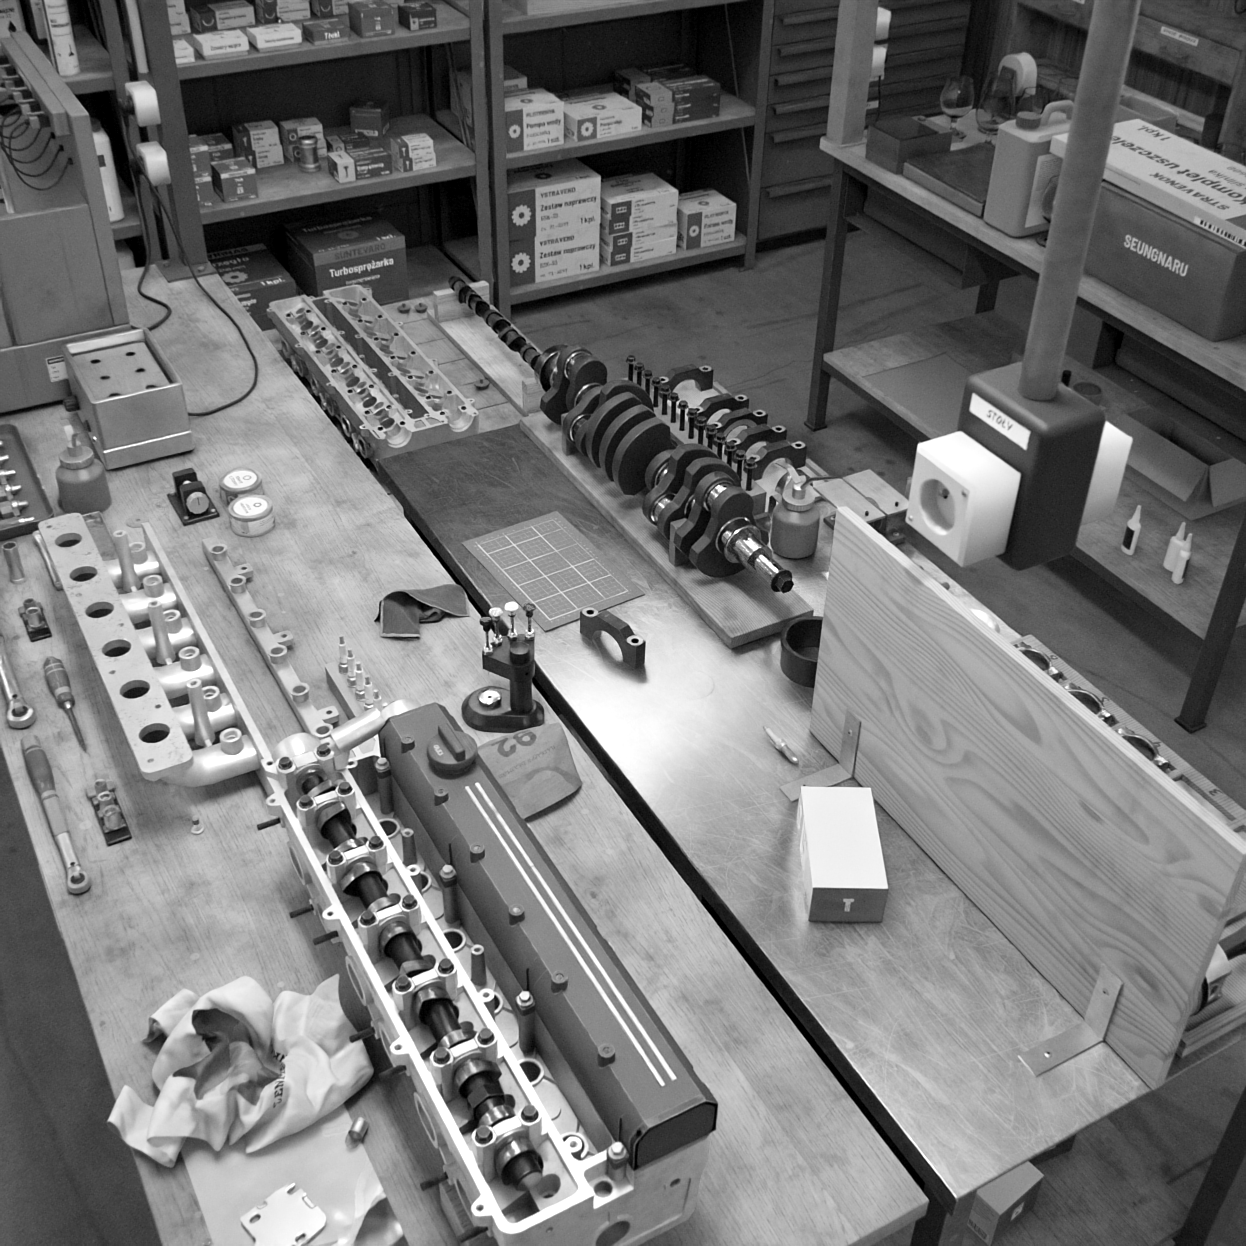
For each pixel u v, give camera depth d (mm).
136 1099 1509
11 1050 2630
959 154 3719
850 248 5450
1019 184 3346
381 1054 1593
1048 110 3322
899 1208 1464
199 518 2379
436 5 4455
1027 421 1011
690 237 5137
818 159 5244
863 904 1773
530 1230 1267
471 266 5018
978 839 1770
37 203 2495
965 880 1820
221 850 1821
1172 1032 1554
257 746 1860
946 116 4074
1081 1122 1580
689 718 2079
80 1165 2456
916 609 1750
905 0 5038
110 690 1872
